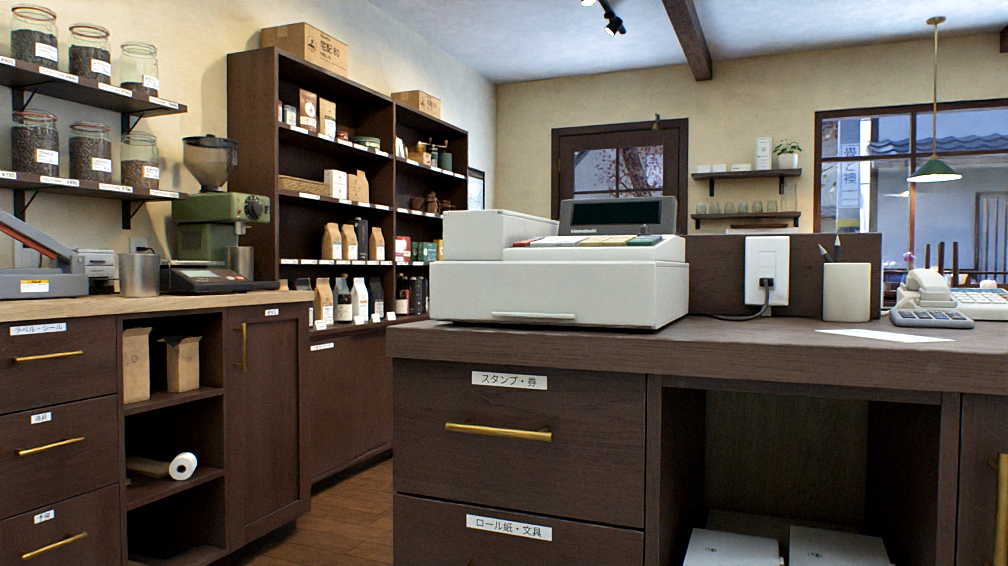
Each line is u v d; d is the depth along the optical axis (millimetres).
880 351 728
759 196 4575
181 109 2238
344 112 3433
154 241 2403
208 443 2085
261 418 2219
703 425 1353
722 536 967
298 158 3109
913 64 4194
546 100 5148
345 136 3189
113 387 1706
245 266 2355
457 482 953
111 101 2104
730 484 1378
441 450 961
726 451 1380
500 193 5320
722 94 4648
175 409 2136
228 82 2700
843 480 1296
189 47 2529
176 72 2476
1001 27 3928
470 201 4859
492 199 5263
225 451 2063
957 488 721
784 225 4247
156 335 2159
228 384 2072
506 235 981
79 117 2130
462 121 4741
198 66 2571
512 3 3657
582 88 5035
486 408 931
